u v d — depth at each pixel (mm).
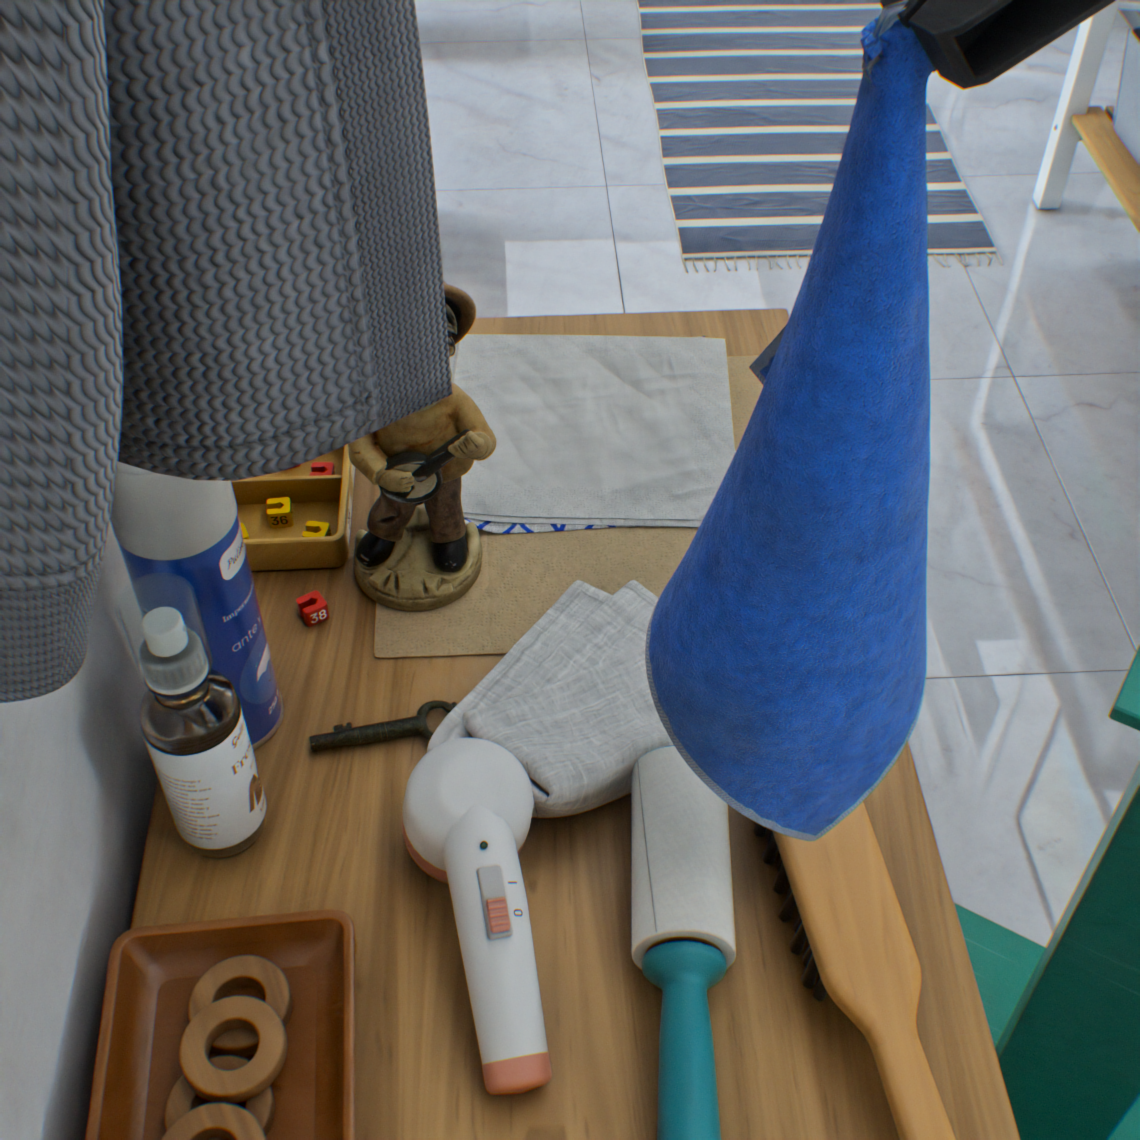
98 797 667
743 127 2778
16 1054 548
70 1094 610
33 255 323
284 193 393
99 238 331
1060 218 2559
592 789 682
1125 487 2053
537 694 747
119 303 352
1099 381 2226
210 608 652
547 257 2467
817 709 527
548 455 890
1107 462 2091
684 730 552
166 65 346
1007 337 2307
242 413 436
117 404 370
